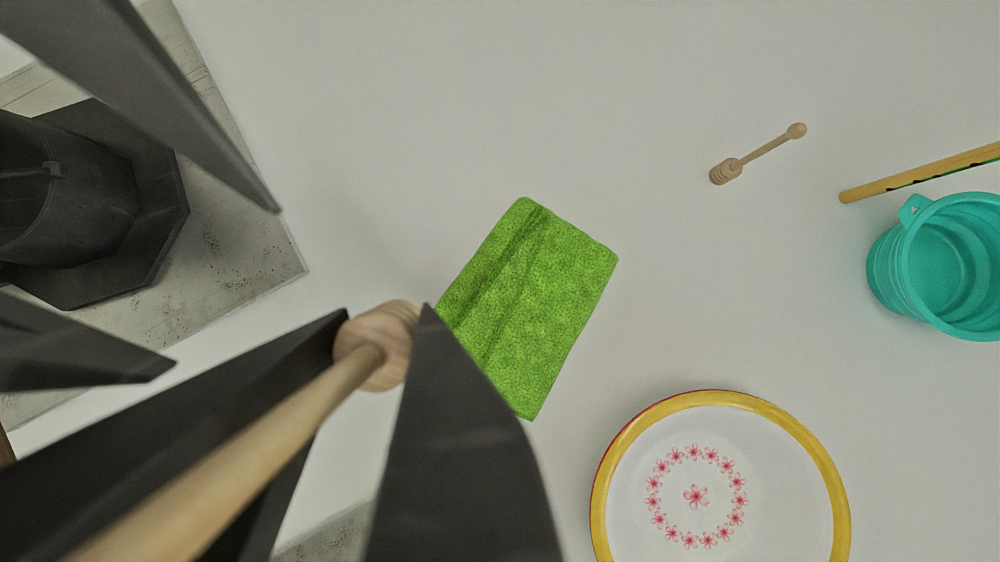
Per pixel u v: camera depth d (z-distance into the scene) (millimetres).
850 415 371
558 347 360
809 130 389
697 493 365
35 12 51
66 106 392
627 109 395
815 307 378
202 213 391
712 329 379
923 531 363
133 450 52
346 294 391
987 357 371
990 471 365
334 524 368
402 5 409
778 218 385
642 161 392
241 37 411
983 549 360
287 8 412
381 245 393
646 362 379
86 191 335
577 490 373
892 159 385
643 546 354
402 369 92
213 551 68
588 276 356
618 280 385
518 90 400
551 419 378
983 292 358
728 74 395
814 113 390
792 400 373
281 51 409
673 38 399
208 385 68
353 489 378
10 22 50
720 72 395
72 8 53
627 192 390
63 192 320
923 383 371
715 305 381
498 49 403
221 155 67
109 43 56
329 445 382
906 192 383
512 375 355
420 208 394
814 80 392
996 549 360
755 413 330
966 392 370
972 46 391
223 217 390
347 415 383
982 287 359
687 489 365
